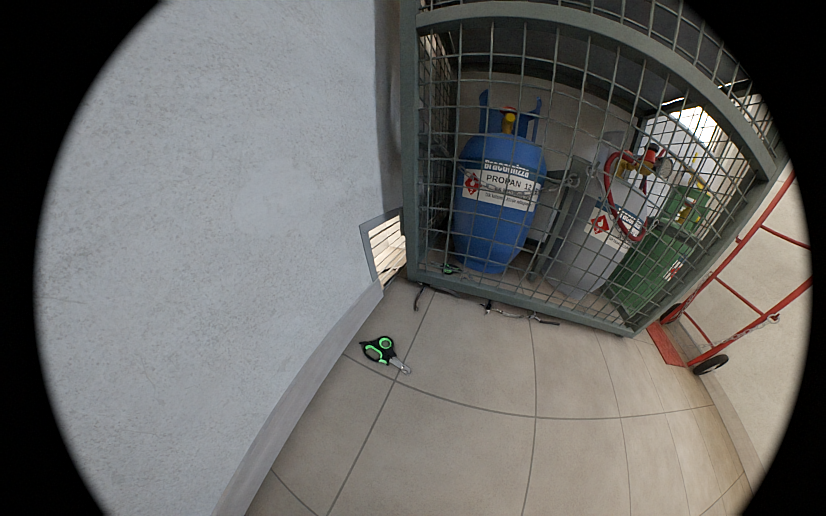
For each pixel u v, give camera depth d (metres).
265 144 0.064
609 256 0.245
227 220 0.063
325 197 0.170
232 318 0.084
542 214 0.542
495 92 0.261
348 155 0.171
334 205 0.191
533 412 0.183
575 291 0.392
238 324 0.091
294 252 0.153
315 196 0.154
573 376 0.216
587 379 0.199
